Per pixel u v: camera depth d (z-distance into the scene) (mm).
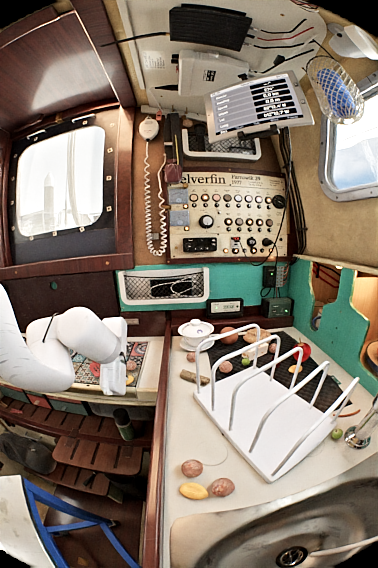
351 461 140
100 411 600
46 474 430
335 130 273
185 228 614
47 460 440
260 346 497
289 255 646
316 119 294
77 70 260
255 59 185
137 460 434
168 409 341
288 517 124
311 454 189
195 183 578
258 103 256
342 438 195
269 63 185
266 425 260
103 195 625
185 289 639
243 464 204
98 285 667
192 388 403
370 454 132
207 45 167
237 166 576
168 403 358
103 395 424
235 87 264
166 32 122
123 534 295
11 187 579
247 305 712
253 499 137
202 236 629
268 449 211
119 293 687
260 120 273
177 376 449
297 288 633
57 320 276
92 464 395
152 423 601
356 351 342
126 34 121
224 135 334
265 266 653
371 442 154
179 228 620
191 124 487
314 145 361
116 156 554
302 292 602
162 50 195
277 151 542
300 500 112
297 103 209
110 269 645
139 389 425
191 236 628
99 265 640
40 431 493
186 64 214
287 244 640
